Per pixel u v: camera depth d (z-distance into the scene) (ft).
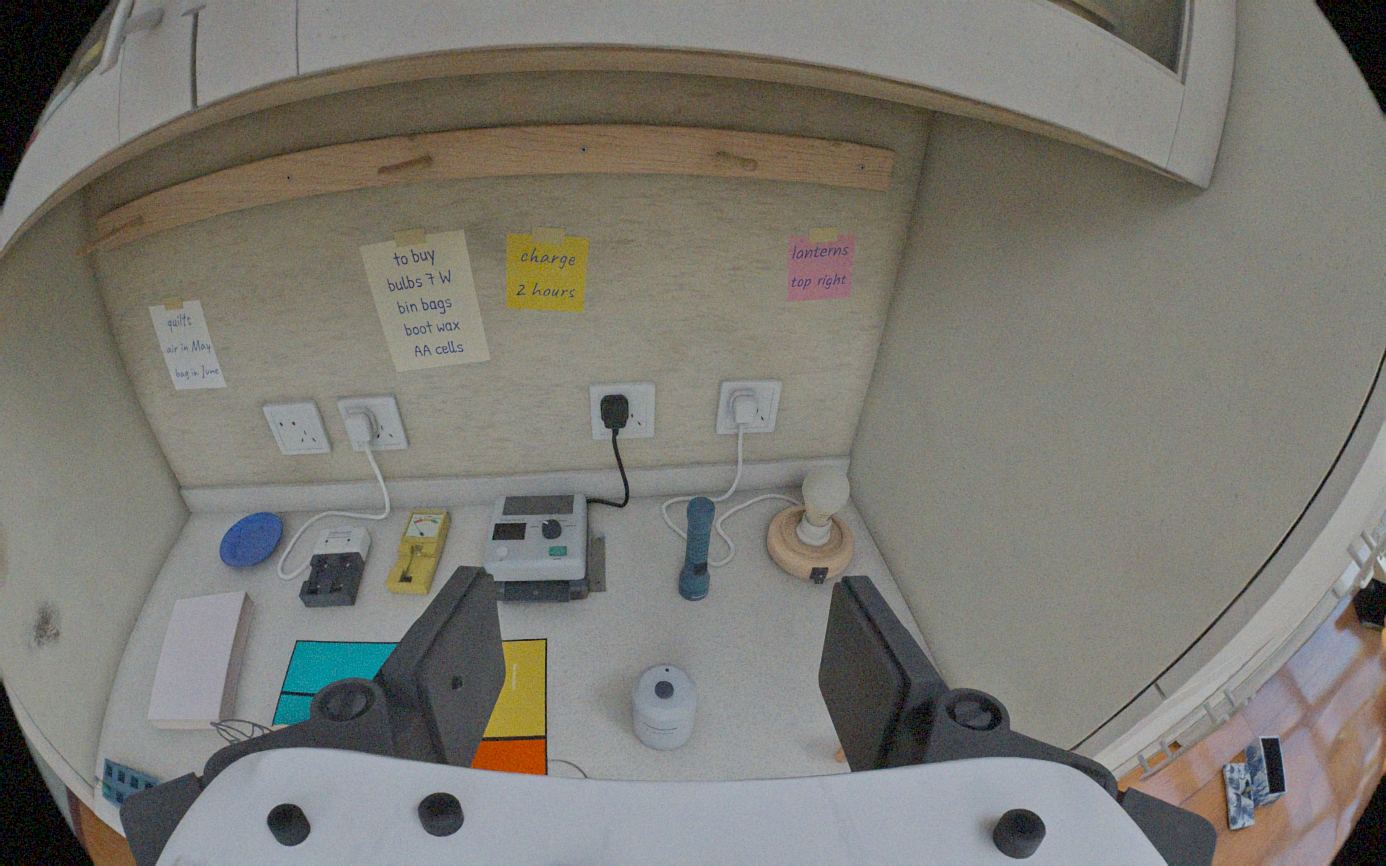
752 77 1.365
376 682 0.253
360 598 1.921
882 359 2.328
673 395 2.308
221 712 1.318
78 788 0.758
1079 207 1.163
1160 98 0.646
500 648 0.367
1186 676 0.888
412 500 2.337
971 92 0.634
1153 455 1.022
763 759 1.609
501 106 1.478
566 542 2.013
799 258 2.015
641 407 2.284
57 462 1.100
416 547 2.104
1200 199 0.803
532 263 1.834
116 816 0.775
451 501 2.385
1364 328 0.459
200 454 1.955
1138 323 1.038
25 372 0.850
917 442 2.084
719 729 1.688
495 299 1.889
